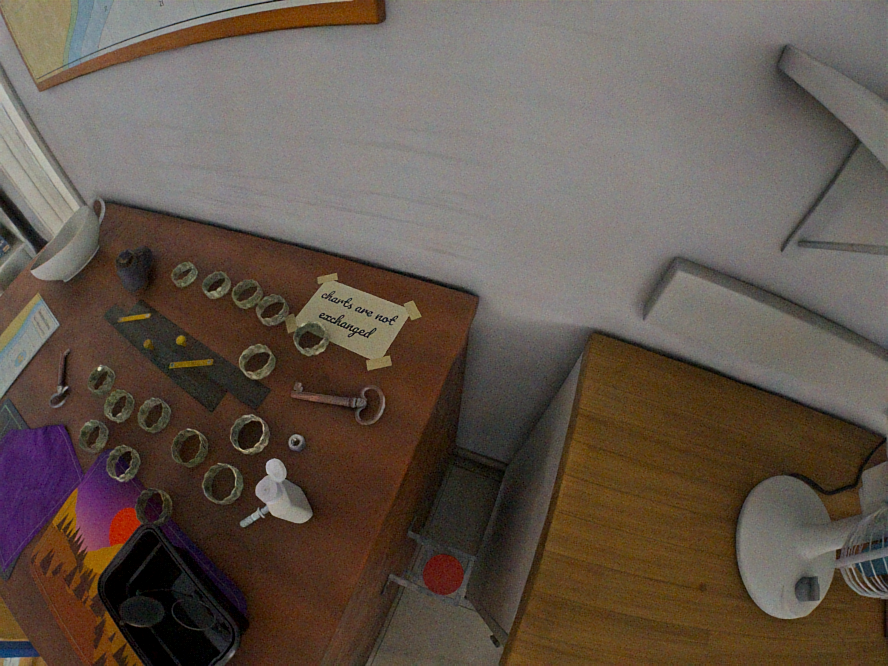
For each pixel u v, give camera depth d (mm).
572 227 411
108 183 732
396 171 442
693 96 242
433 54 304
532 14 244
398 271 606
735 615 292
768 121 222
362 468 415
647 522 368
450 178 422
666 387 466
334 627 316
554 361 640
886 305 264
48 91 497
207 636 293
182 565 285
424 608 1016
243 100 417
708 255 356
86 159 676
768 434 416
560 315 541
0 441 395
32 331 532
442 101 344
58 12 301
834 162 210
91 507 362
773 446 405
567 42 253
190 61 379
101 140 591
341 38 314
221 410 454
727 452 407
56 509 352
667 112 264
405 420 449
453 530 1160
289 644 301
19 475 368
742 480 384
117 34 333
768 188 266
